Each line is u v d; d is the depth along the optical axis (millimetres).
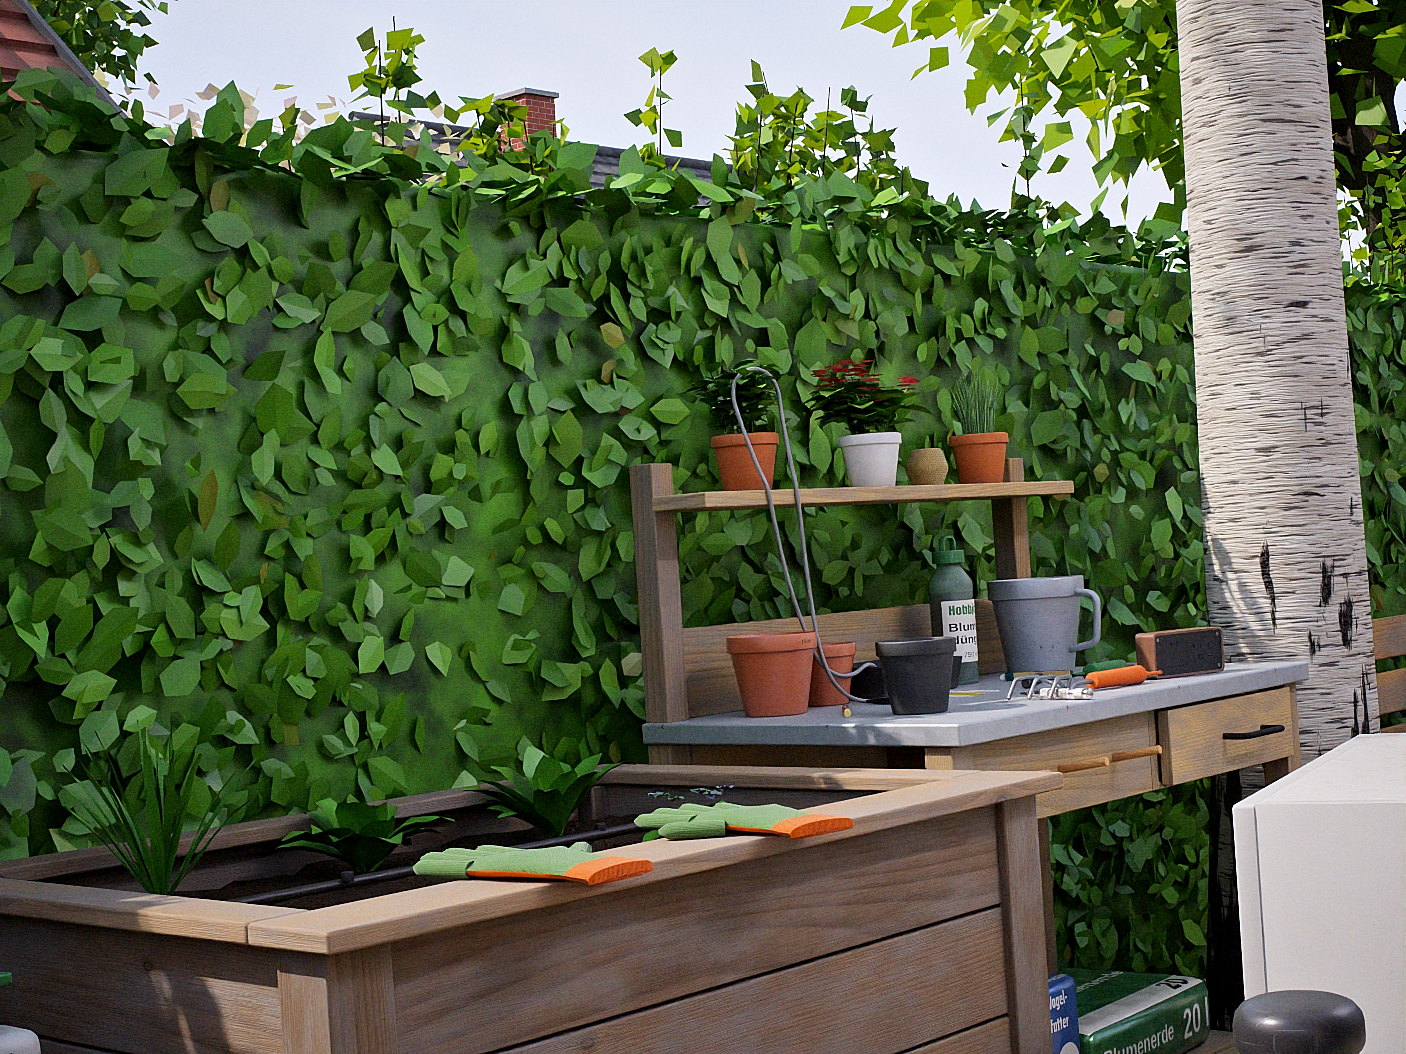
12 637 2406
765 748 3155
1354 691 3611
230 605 2649
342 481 2843
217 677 2665
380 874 2387
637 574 3033
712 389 3409
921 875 2330
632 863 1872
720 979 2078
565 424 3122
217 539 2646
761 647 2964
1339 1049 518
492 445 3033
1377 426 5249
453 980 1826
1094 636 3448
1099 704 2900
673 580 3028
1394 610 5259
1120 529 4311
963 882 2387
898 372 3782
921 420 3824
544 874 1862
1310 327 3574
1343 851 2309
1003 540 3693
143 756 2243
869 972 2252
